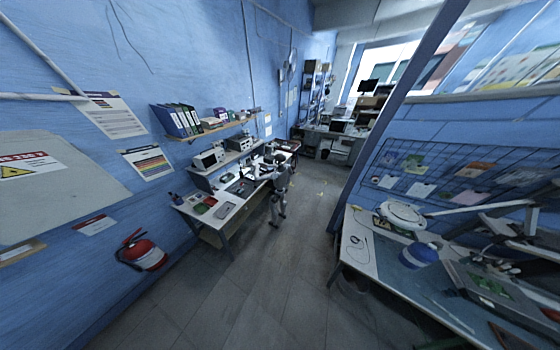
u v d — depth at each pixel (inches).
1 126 33.96
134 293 62.26
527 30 201.77
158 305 61.32
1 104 33.51
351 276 67.82
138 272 60.06
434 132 40.06
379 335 56.64
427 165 43.66
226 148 74.68
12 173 32.97
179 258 72.99
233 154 70.53
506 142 37.53
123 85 41.97
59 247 43.25
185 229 69.93
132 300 62.82
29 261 41.29
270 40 85.79
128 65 42.08
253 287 63.41
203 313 58.58
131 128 44.57
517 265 46.09
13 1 32.98
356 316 59.03
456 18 32.17
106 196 41.63
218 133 68.83
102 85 39.73
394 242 50.44
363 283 60.95
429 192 47.21
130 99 43.28
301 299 61.00
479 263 46.71
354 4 116.15
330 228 81.01
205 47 55.95
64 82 36.58
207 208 57.48
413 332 58.50
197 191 65.59
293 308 59.06
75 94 37.58
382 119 42.70
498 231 41.62
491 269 45.83
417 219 35.95
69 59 36.57
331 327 56.42
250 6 69.70
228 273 67.29
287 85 117.40
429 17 173.86
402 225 35.25
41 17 34.46
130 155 45.91
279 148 105.84
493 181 41.75
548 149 36.64
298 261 71.29
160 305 61.26
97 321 56.70
